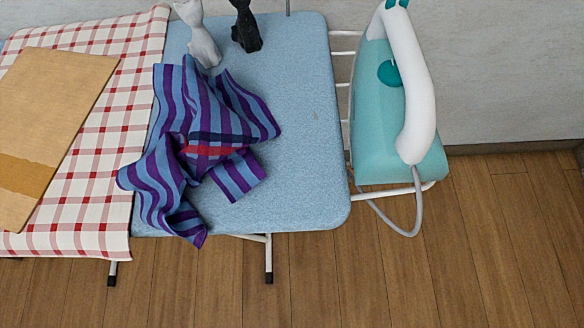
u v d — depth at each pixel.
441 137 1.217
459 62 0.833
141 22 0.538
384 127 0.363
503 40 0.760
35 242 0.372
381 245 1.210
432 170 0.364
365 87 0.406
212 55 0.471
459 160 1.355
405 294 1.127
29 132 0.440
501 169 1.328
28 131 0.441
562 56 0.811
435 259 1.177
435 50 0.791
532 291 1.105
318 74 0.474
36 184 0.402
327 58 0.488
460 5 0.666
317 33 0.512
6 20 0.636
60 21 0.655
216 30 0.524
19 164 0.417
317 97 0.455
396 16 0.354
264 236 1.243
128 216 0.381
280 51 0.497
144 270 1.198
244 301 1.139
